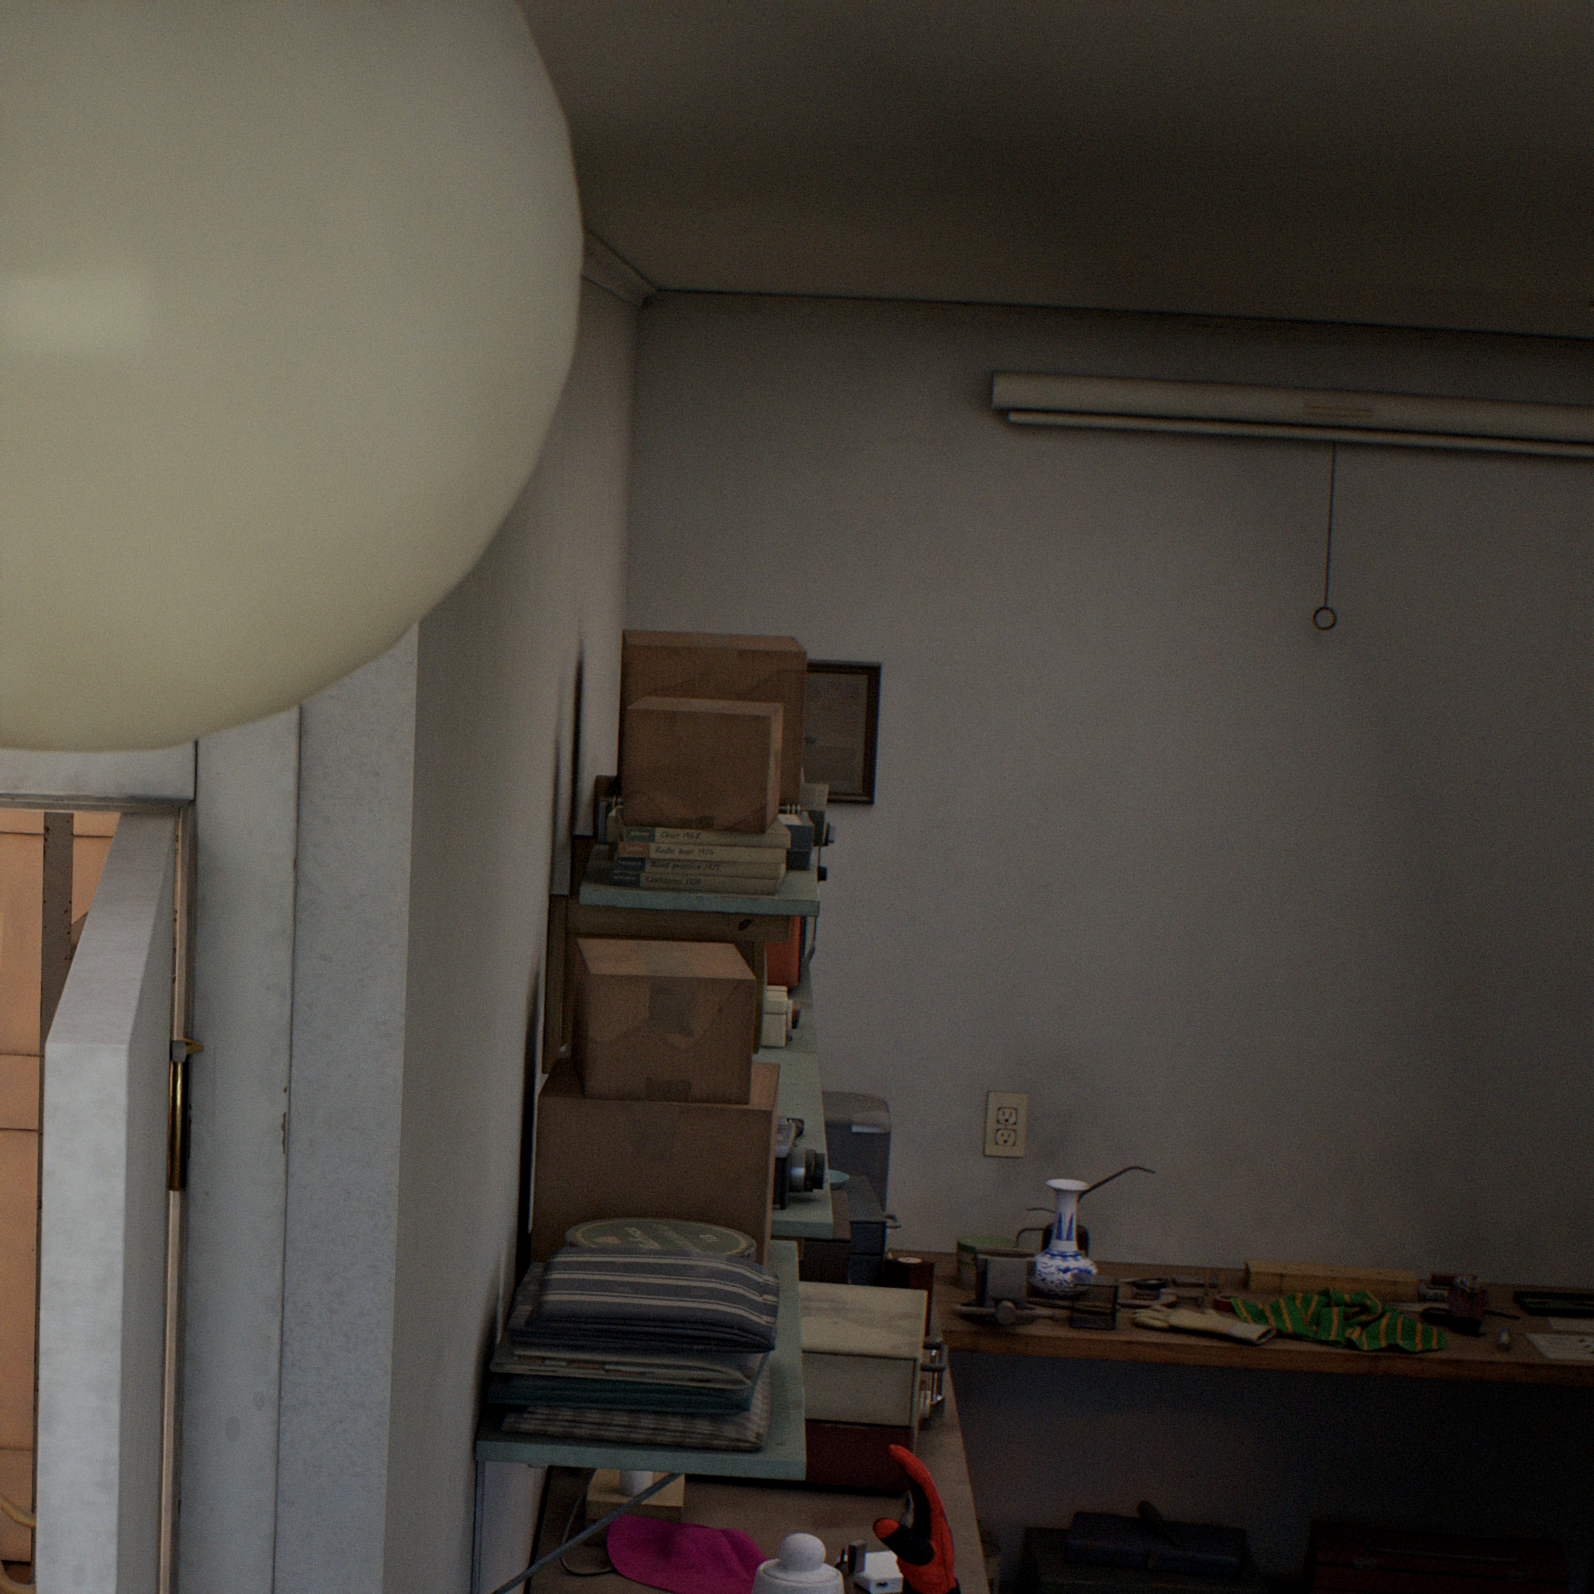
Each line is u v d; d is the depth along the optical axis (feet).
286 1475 8.159
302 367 2.098
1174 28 4.471
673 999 12.761
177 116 2.049
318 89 2.073
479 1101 10.557
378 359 2.119
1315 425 20.977
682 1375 11.094
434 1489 9.637
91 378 2.075
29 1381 24.131
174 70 2.049
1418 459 21.082
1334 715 21.466
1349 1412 22.292
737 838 13.817
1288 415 20.930
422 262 2.120
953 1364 22.623
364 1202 8.007
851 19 4.613
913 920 22.114
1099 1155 22.222
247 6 2.068
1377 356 20.999
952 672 21.778
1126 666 21.607
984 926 22.054
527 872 12.441
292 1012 7.924
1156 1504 22.598
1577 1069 21.649
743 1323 11.097
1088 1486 22.643
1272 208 8.665
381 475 2.162
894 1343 16.445
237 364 2.085
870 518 21.670
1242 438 21.225
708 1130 12.795
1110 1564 21.535
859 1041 22.314
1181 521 21.382
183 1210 8.070
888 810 22.005
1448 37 4.327
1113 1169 22.225
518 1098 12.630
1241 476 21.271
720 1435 11.107
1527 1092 21.727
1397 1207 21.993
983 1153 22.324
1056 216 9.781
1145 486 21.374
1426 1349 20.341
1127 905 21.892
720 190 9.292
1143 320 21.138
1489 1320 21.073
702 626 21.957
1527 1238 21.902
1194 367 21.186
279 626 2.219
